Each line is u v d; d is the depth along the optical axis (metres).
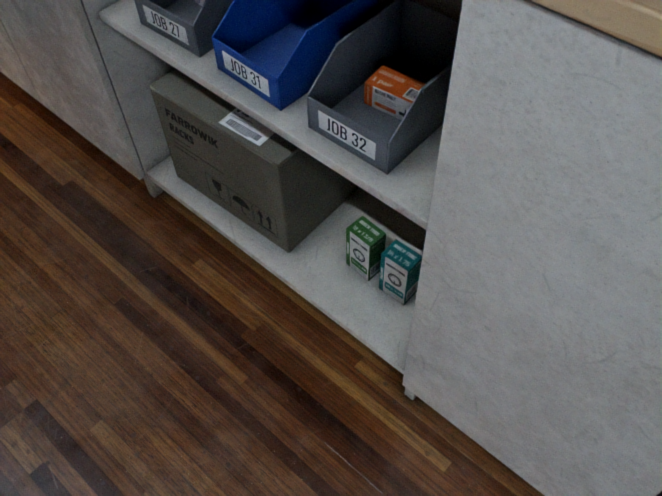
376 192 0.901
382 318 1.236
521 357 0.839
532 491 1.128
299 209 1.265
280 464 1.162
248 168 1.201
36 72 1.496
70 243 1.463
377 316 1.239
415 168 0.920
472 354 0.922
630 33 0.461
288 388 1.248
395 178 0.909
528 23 0.521
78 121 1.510
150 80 1.334
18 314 1.355
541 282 0.715
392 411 1.218
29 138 1.666
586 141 0.555
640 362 0.685
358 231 1.215
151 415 1.220
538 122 0.577
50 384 1.260
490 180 0.668
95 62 1.213
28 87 1.618
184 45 1.082
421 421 1.206
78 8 1.127
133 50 1.261
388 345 1.202
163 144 1.464
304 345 1.303
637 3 0.448
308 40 0.948
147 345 1.308
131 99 1.323
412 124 0.889
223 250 1.446
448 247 0.796
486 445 1.082
